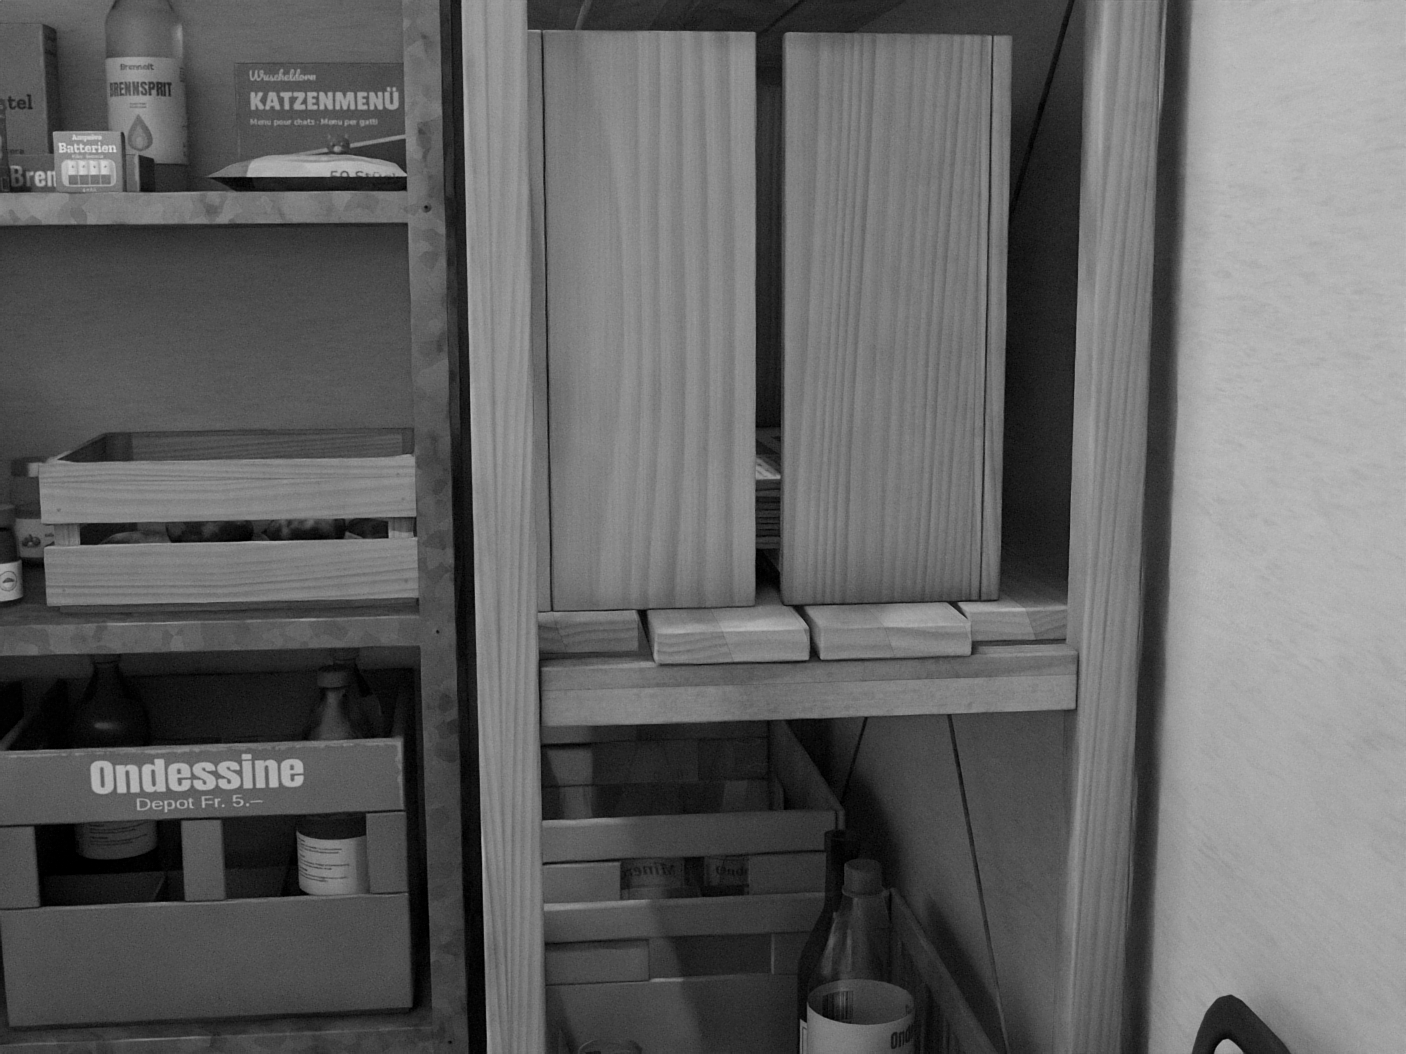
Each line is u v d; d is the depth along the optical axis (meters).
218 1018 1.765
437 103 1.609
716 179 0.998
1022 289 1.287
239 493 1.687
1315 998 0.832
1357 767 0.786
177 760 1.713
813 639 1.016
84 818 1.711
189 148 1.988
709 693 0.994
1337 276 0.796
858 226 1.011
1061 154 1.189
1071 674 1.016
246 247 2.013
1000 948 1.382
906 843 1.711
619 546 1.027
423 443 1.659
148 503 1.679
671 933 1.555
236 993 1.759
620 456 1.018
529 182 0.933
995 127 1.010
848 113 1.000
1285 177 0.846
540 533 1.021
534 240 0.993
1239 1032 0.856
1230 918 0.931
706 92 0.990
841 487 1.035
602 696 0.988
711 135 0.994
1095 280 0.974
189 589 1.697
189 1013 1.756
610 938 1.550
